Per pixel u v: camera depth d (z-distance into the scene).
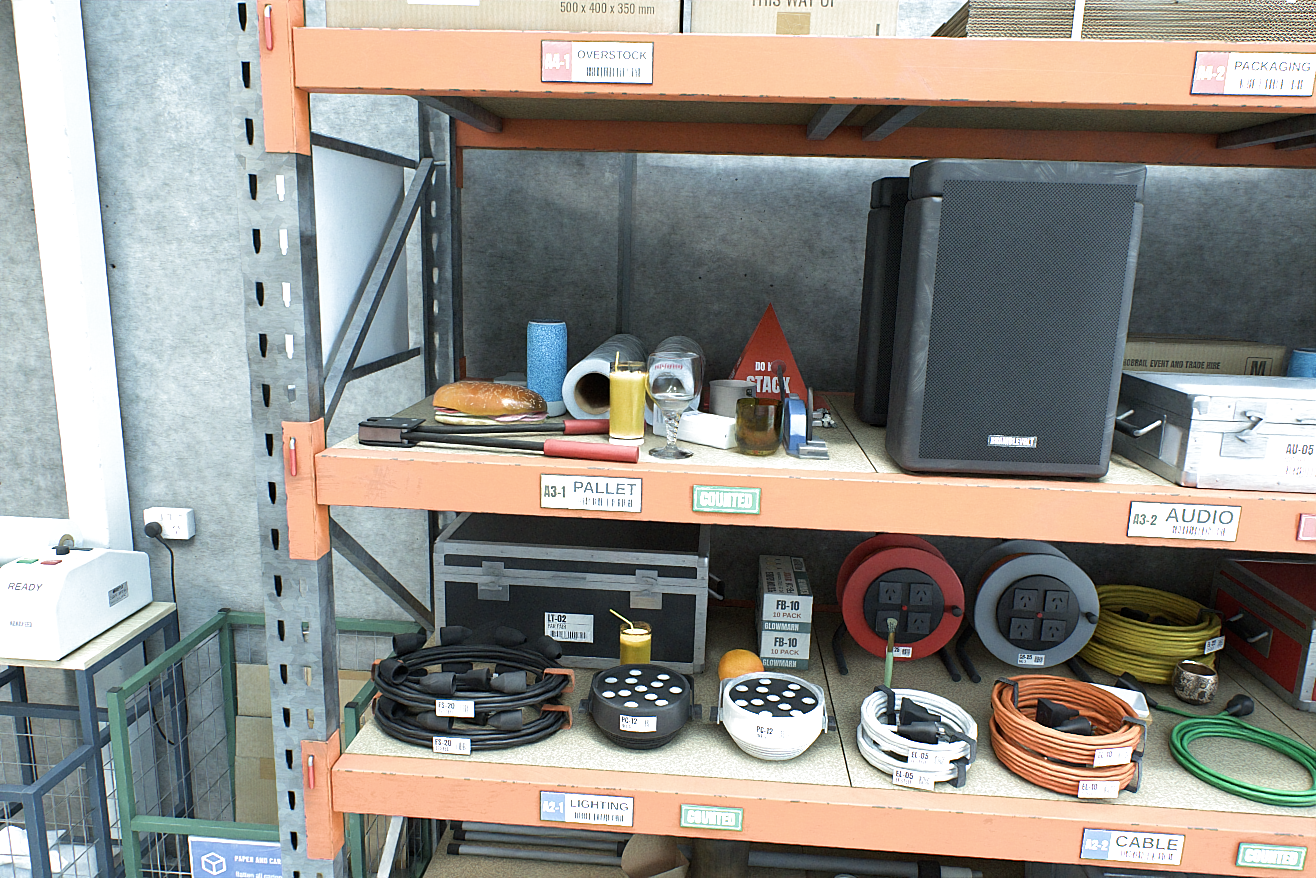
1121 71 1.202
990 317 1.306
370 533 2.400
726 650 1.991
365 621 2.420
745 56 1.231
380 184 1.866
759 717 1.533
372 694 2.065
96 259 2.238
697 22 1.336
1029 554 1.844
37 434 2.408
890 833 1.459
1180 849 1.426
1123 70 1.202
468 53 1.255
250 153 1.305
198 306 2.304
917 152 1.984
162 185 2.246
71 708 2.201
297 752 1.505
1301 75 1.185
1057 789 1.488
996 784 1.520
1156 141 1.945
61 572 2.001
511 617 1.877
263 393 1.417
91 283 2.224
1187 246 2.108
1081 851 1.440
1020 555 1.923
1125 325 1.309
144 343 2.334
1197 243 2.105
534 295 2.238
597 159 2.160
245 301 1.351
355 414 2.334
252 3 1.262
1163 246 2.111
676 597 1.842
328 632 1.486
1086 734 1.542
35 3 2.059
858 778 1.525
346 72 1.272
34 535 2.179
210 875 2.077
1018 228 1.279
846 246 2.161
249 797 2.483
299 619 1.454
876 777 1.530
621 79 1.245
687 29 2.085
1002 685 1.652
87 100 2.183
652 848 2.017
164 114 2.209
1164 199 2.090
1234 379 1.532
